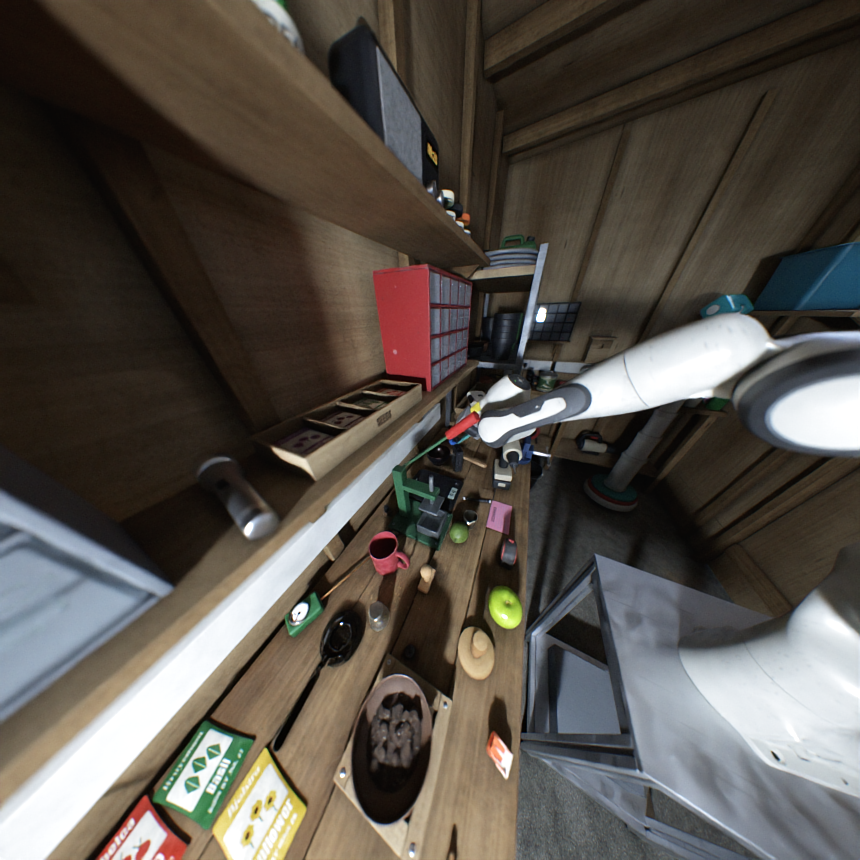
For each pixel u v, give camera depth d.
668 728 0.356
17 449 0.197
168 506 0.253
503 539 0.651
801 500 1.004
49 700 0.125
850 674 0.261
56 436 0.212
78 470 0.227
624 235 1.485
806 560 0.949
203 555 0.200
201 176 0.261
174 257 0.233
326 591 0.538
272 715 0.372
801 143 1.087
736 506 1.266
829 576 0.294
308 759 0.335
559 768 0.706
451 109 0.722
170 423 0.282
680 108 1.172
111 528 0.191
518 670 0.413
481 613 0.492
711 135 1.174
